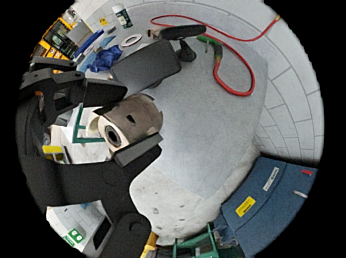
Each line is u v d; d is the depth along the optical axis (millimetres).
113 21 392
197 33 151
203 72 209
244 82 193
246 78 194
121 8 125
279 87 214
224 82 200
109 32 302
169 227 928
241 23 117
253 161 922
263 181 523
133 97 73
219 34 222
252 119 182
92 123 51
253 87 177
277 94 258
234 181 933
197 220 904
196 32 141
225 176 177
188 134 198
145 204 1029
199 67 212
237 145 182
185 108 204
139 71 138
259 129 665
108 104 65
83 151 1244
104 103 60
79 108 366
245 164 940
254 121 180
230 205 714
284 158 414
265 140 664
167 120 206
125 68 129
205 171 185
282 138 378
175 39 186
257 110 181
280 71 145
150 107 72
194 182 184
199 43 222
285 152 378
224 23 180
